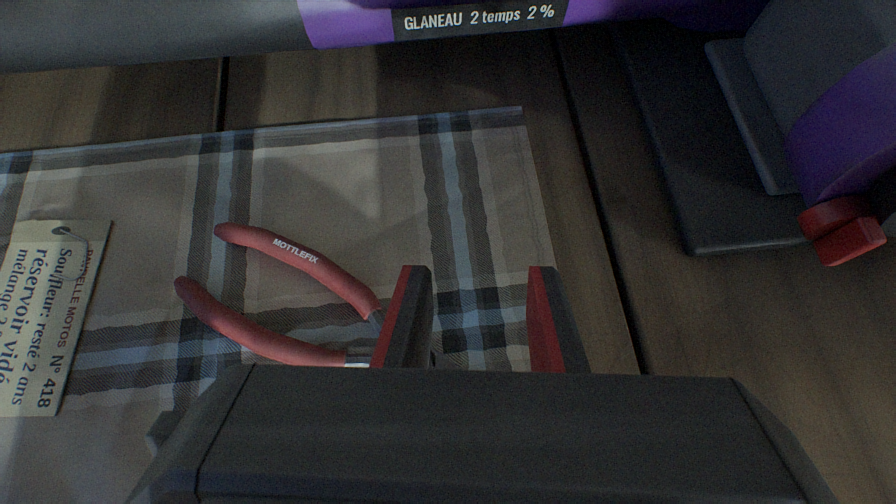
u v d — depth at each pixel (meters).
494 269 0.270
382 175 0.295
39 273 0.270
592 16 0.287
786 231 0.264
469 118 0.311
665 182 0.282
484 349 0.252
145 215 0.286
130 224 0.284
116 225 0.284
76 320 0.259
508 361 0.249
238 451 0.073
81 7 0.261
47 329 0.257
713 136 0.290
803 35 0.250
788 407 0.239
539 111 0.314
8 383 0.246
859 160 0.187
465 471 0.069
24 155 0.304
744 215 0.269
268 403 0.081
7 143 0.309
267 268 0.272
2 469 0.232
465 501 0.067
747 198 0.273
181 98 0.322
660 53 0.316
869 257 0.270
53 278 0.269
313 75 0.328
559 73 0.342
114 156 0.303
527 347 0.252
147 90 0.325
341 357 0.239
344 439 0.075
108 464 0.232
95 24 0.265
